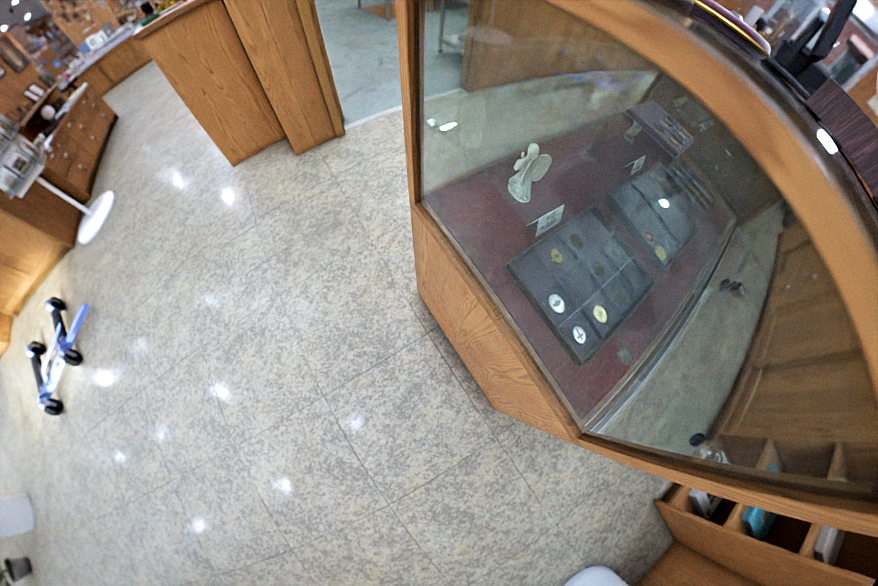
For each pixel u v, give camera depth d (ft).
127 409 2.314
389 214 3.553
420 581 1.989
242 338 2.864
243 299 3.041
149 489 1.969
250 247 3.308
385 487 2.397
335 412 2.655
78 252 3.145
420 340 2.984
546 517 2.293
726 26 0.348
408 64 0.698
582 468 2.497
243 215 3.497
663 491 2.318
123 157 4.199
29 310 2.496
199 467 2.230
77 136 3.210
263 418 2.557
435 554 2.129
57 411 1.858
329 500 2.295
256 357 2.799
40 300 2.636
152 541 1.674
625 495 2.343
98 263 3.086
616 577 1.736
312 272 3.214
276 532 2.077
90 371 2.386
